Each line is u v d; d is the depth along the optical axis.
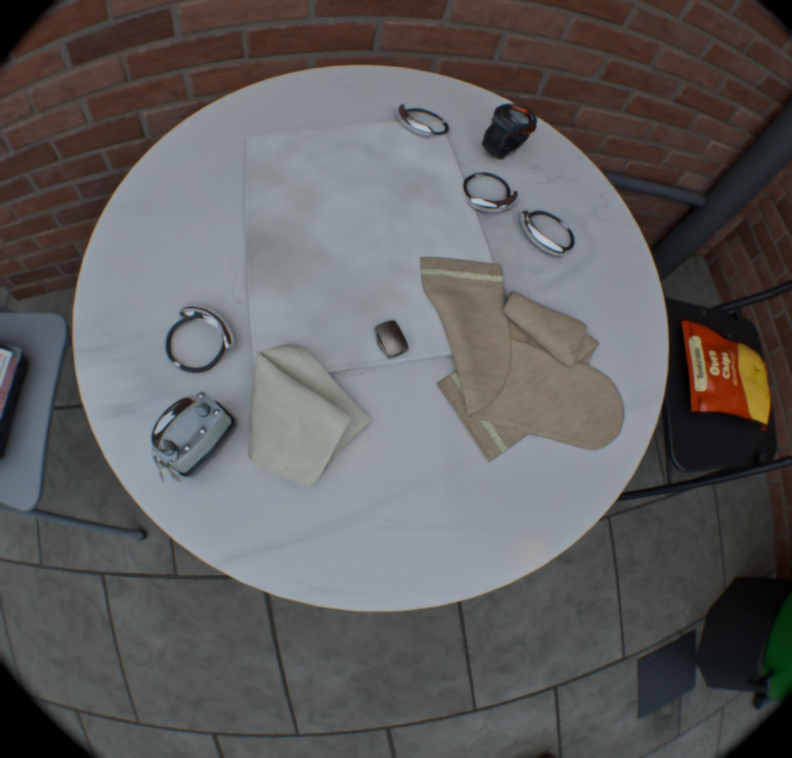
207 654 0.863
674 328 0.822
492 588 0.366
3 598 0.757
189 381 0.389
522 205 0.516
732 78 0.678
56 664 0.733
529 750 0.863
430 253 0.467
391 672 0.921
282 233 0.451
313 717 0.845
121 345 0.388
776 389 1.220
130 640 0.829
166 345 0.391
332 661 0.912
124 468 0.351
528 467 0.409
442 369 0.429
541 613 1.020
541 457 0.414
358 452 0.392
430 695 0.908
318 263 0.444
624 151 0.964
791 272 1.098
